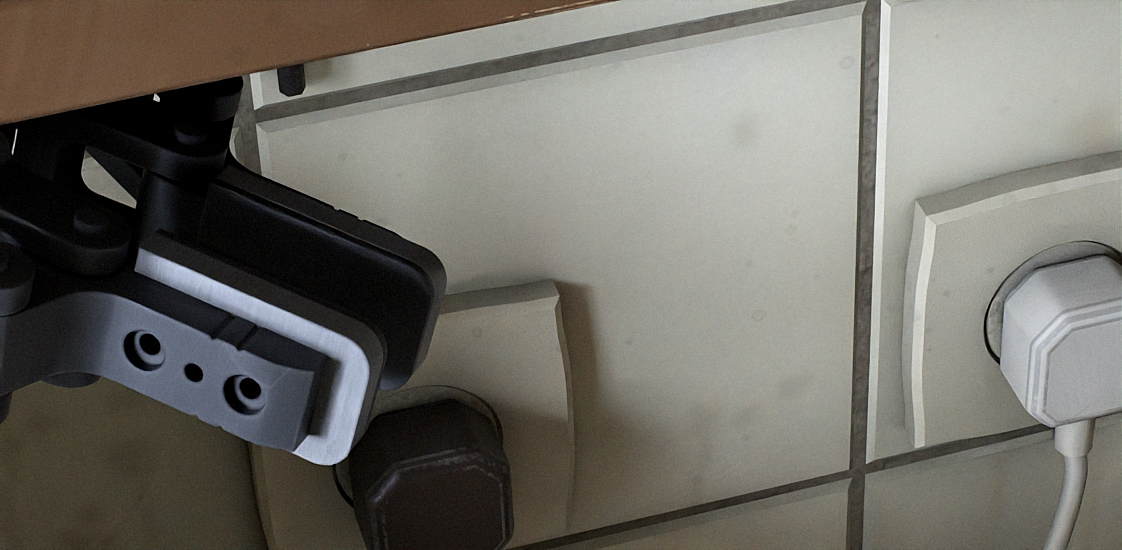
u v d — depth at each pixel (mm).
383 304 436
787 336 747
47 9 394
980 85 717
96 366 421
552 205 701
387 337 439
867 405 773
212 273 417
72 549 722
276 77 657
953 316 747
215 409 417
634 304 726
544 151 690
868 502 793
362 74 663
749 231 723
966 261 737
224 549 736
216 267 419
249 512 731
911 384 760
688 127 698
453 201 692
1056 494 812
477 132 682
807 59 696
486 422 713
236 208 438
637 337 733
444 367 709
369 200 685
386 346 419
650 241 716
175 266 417
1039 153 736
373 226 439
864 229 736
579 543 772
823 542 796
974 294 745
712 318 736
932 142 723
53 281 413
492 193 693
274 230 437
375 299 437
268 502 719
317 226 435
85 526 719
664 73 687
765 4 683
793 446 770
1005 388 768
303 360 413
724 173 710
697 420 755
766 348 747
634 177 703
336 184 679
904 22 699
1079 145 738
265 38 407
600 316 725
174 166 441
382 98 671
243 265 421
